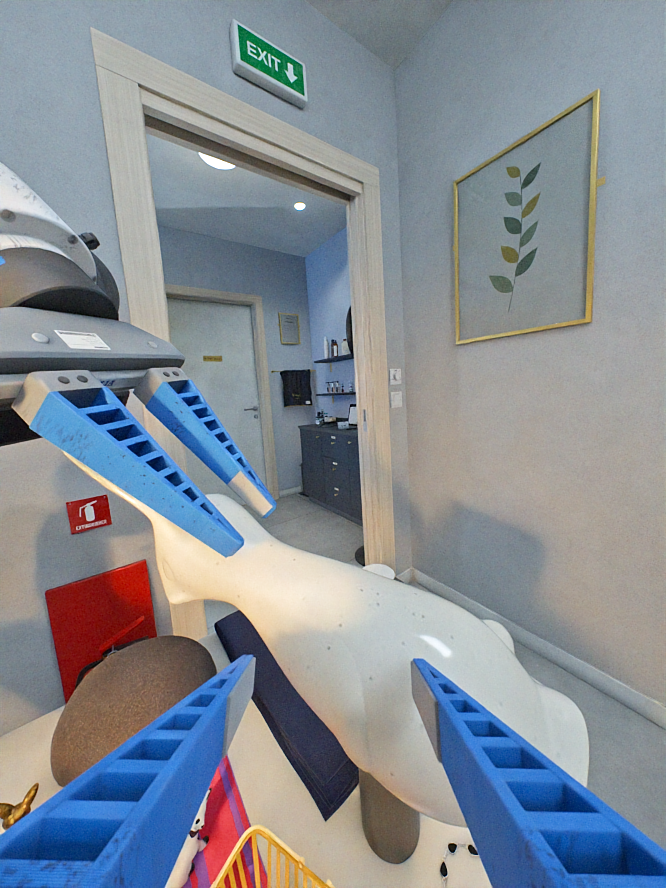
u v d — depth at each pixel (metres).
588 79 0.981
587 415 1.087
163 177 2.071
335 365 3.244
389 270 1.614
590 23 0.962
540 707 0.131
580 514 1.140
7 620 0.854
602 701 1.114
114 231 0.939
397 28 1.369
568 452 1.147
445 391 1.536
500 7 1.150
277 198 2.374
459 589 1.611
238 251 3.031
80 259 0.193
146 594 1.024
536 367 1.198
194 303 2.900
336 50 1.350
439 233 1.459
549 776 0.062
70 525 0.918
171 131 1.082
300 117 1.270
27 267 0.153
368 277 1.517
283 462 3.459
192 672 0.518
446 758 0.083
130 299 0.961
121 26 0.919
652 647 1.022
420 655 0.129
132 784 0.061
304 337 3.518
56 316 0.159
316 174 1.329
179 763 0.063
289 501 3.333
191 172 2.041
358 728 0.124
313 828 0.393
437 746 0.087
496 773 0.062
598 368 1.047
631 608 1.054
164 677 0.492
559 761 0.121
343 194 1.518
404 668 0.127
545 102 1.076
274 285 3.270
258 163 1.266
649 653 1.030
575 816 0.053
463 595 1.592
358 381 1.649
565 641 1.233
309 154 1.289
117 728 0.442
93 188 0.904
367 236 1.496
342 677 0.130
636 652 1.057
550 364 1.159
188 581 0.162
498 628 0.158
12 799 0.443
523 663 1.281
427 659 0.128
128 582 0.992
